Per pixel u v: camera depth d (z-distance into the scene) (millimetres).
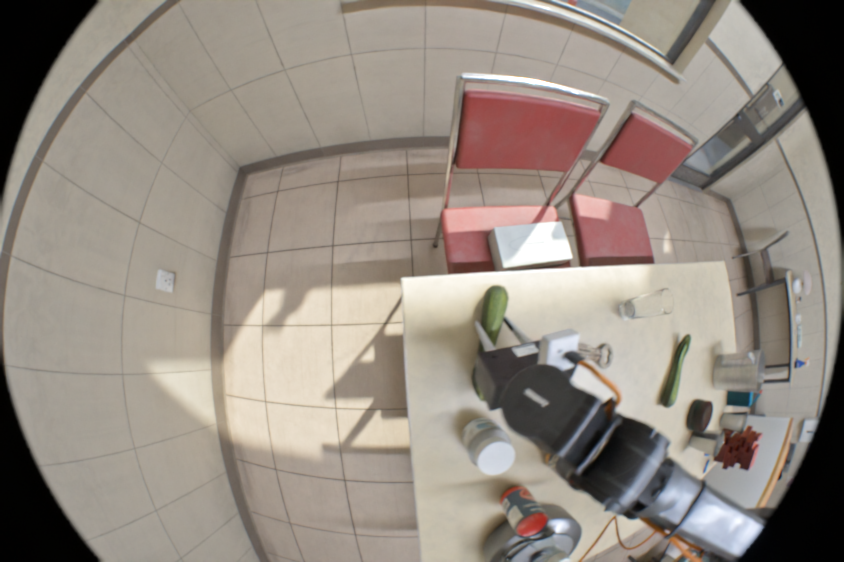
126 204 470
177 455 555
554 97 912
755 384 163
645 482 87
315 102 927
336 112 1014
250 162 1228
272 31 509
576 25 495
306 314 1126
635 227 730
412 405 348
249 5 358
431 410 346
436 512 300
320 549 795
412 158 1328
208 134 891
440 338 372
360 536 839
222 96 716
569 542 210
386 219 1236
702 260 1196
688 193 1354
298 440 978
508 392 173
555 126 446
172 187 719
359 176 1301
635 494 86
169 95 530
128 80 264
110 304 411
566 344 191
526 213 733
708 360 339
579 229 734
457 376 358
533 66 757
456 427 339
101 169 307
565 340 190
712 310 370
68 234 207
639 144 488
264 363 1066
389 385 1052
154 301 645
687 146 410
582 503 287
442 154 1335
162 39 271
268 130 1025
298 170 1324
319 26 551
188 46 386
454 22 591
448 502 306
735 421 218
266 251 1203
